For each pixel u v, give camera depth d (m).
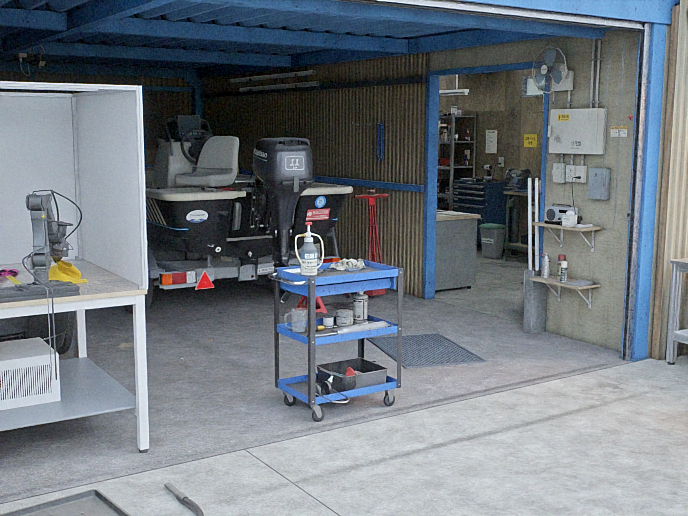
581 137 6.069
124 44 8.392
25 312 3.730
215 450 4.159
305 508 3.526
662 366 5.682
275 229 6.365
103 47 8.253
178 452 4.131
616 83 5.903
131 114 3.999
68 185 4.850
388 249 8.335
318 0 4.565
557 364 5.719
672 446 4.239
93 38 7.921
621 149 5.912
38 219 3.761
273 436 4.353
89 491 3.619
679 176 5.693
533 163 10.603
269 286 8.070
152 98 11.405
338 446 4.219
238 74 10.779
